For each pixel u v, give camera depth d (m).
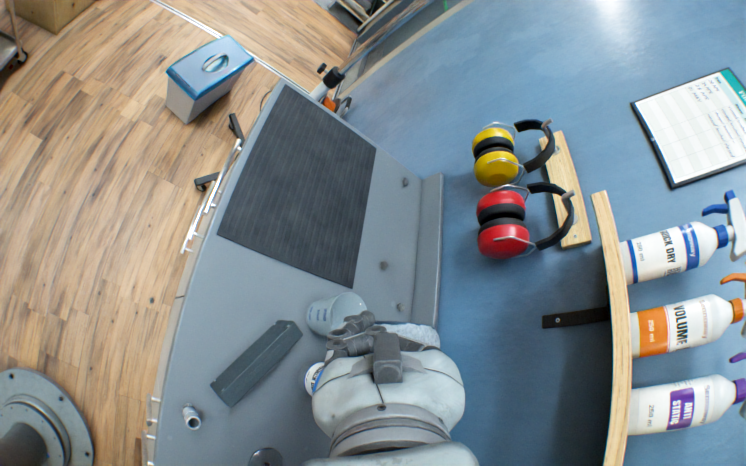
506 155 0.518
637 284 0.313
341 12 2.347
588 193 0.438
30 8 0.424
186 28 1.231
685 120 0.277
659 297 0.274
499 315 0.500
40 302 0.580
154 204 1.021
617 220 0.376
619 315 0.208
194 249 0.842
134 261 0.915
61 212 0.711
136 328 0.856
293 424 0.396
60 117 0.719
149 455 0.521
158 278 0.973
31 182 0.610
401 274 0.662
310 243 0.509
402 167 0.769
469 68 0.878
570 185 0.459
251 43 1.546
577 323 0.371
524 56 0.688
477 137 0.582
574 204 0.441
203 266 0.374
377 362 0.128
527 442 0.342
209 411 0.317
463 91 0.856
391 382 0.129
